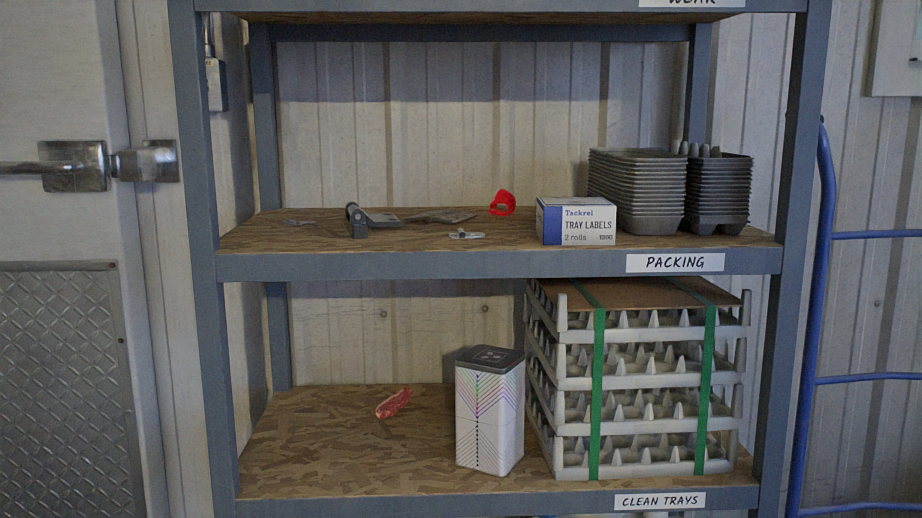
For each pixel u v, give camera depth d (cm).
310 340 155.9
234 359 155.8
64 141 128.8
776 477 112.5
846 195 153.8
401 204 148.3
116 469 146.3
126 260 138.1
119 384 142.3
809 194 102.5
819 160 126.1
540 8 95.3
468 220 128.3
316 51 142.2
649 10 96.0
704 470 116.0
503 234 114.3
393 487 112.6
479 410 114.7
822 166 125.4
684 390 123.4
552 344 125.9
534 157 149.0
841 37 146.6
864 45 146.8
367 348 156.6
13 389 141.5
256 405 158.8
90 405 143.0
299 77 143.5
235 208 148.8
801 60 98.6
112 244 136.2
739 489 112.9
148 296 148.7
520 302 156.2
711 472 116.2
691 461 116.1
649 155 127.5
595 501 112.2
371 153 147.6
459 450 118.5
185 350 151.7
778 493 113.2
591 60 145.4
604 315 108.3
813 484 169.4
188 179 98.0
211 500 159.8
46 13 126.5
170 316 149.9
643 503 112.7
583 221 104.4
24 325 138.7
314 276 102.1
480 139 147.9
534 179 150.0
